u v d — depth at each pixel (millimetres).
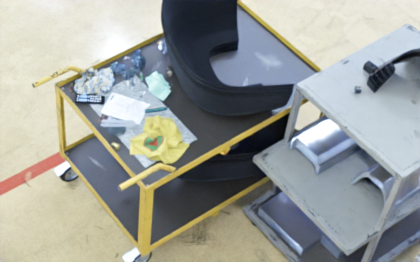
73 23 5748
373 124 3784
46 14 5813
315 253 4326
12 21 5771
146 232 4143
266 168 4138
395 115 3818
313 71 4381
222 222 4652
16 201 4768
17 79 5404
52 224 4661
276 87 3928
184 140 4084
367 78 3974
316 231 4338
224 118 4175
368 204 3994
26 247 4564
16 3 5894
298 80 4339
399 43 4127
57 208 4731
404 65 4027
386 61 3954
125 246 4559
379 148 3692
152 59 4457
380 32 5642
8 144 5046
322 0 5866
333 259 4300
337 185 4070
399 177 3606
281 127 4574
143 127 4143
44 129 5120
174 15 4401
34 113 5208
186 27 4455
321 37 5619
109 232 4620
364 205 3990
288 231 4342
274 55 4463
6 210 4728
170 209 4464
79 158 4702
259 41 4536
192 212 4449
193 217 4428
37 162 4952
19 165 4939
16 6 5873
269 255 4507
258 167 4401
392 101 3875
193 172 4376
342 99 3888
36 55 5547
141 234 4167
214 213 4482
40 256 4525
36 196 4789
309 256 4314
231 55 4468
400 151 3679
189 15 4460
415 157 3656
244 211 4527
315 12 5785
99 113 4208
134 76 4342
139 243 4248
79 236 4606
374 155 3688
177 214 4442
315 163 4079
